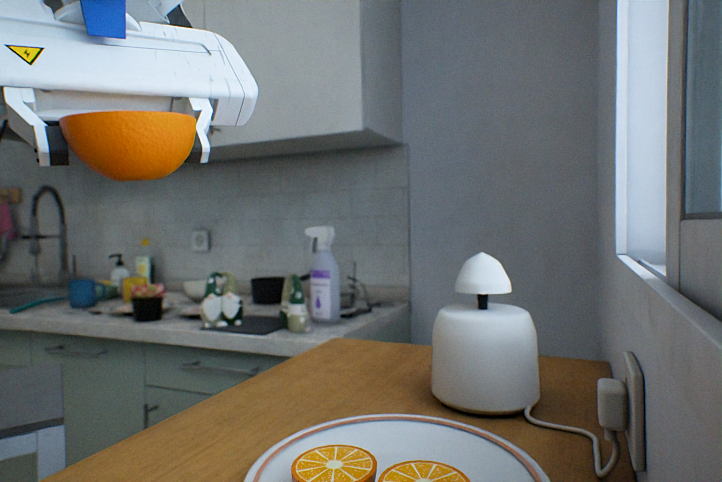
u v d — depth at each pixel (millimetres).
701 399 203
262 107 1478
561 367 820
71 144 272
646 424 408
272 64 1457
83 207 2310
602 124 1097
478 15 1536
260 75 1476
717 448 181
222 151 1745
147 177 288
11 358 1637
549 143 1464
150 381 1384
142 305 1394
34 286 2346
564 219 1456
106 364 1454
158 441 567
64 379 1534
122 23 324
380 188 1686
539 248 1488
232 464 507
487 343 605
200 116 340
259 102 1482
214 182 1986
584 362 847
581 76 1423
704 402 198
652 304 331
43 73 294
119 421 1441
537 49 1469
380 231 1693
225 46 384
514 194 1511
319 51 1390
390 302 1570
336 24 1365
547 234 1477
